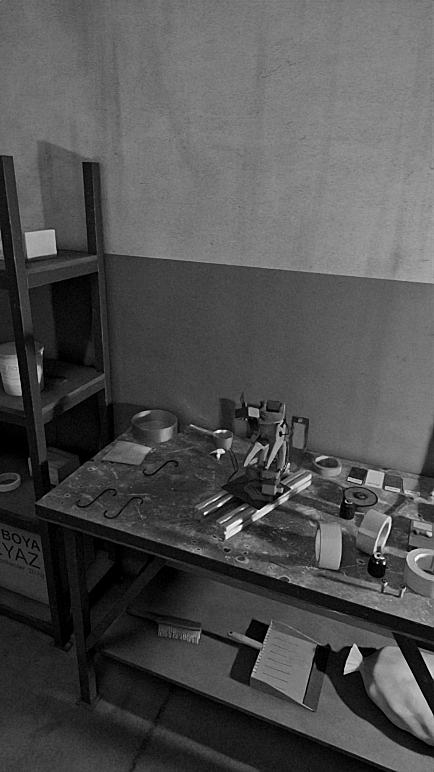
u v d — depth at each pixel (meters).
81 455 2.206
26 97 1.708
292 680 1.624
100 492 1.493
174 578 2.030
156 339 1.848
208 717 1.759
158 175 1.627
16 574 2.054
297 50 1.356
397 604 1.126
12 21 1.633
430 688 1.196
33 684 1.854
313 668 1.663
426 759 1.415
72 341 2.002
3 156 1.306
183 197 1.620
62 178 1.764
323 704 1.556
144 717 1.752
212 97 1.480
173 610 1.879
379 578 1.199
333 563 1.174
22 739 1.672
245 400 1.795
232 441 1.809
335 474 1.613
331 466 1.669
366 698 1.579
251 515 1.365
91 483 1.535
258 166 1.499
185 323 1.779
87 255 1.740
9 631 2.066
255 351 1.713
